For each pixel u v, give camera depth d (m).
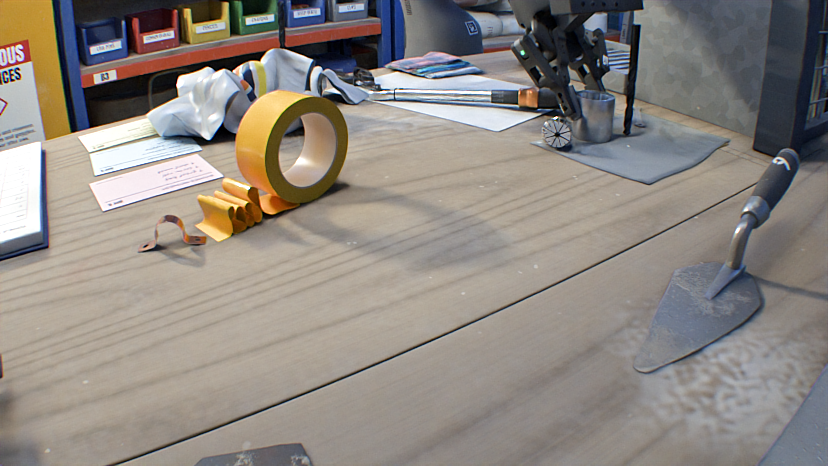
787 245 0.452
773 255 0.438
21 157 0.623
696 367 0.325
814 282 0.399
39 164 0.599
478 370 0.333
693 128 0.724
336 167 0.546
